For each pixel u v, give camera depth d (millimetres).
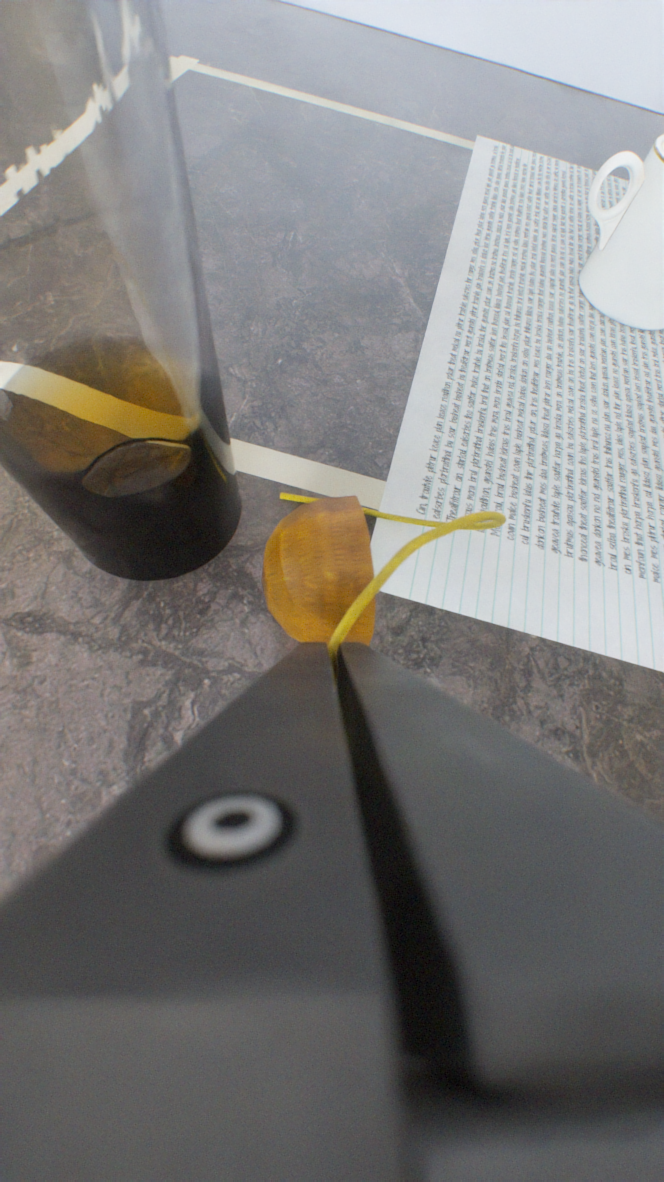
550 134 419
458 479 211
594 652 181
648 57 459
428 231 308
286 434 210
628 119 469
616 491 221
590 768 160
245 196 297
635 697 175
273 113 358
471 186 346
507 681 170
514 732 162
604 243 271
